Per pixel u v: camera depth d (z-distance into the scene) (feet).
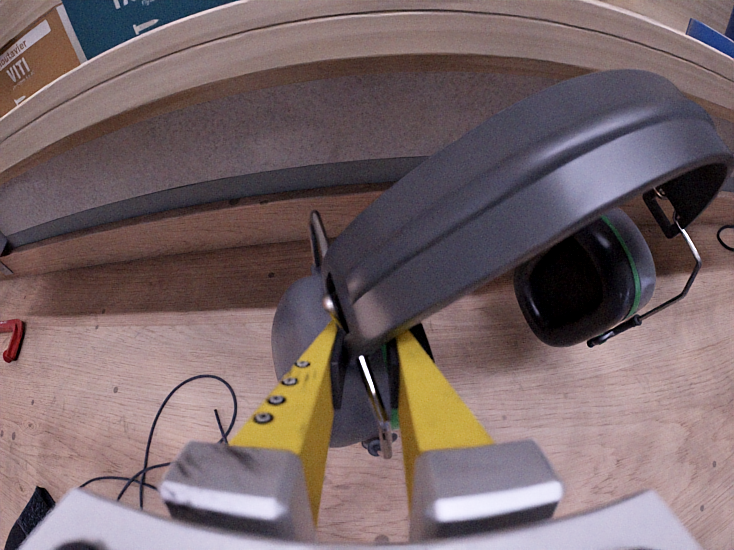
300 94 0.910
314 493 0.170
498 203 0.200
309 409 0.185
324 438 0.222
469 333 1.098
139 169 1.065
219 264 1.349
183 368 1.094
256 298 1.240
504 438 0.893
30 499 0.701
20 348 1.168
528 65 0.723
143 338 1.172
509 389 0.977
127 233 1.257
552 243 0.188
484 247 0.203
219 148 1.044
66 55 0.337
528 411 0.929
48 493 0.773
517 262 0.197
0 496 0.709
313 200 1.195
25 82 0.339
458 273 0.211
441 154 0.229
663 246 1.226
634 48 0.295
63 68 0.354
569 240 0.632
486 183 0.200
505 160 0.197
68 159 0.951
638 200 1.179
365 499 0.832
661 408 0.845
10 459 0.827
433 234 0.220
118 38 0.334
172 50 0.309
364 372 0.289
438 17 0.306
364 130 1.032
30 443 0.888
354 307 0.274
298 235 1.349
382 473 0.873
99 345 1.163
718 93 0.305
